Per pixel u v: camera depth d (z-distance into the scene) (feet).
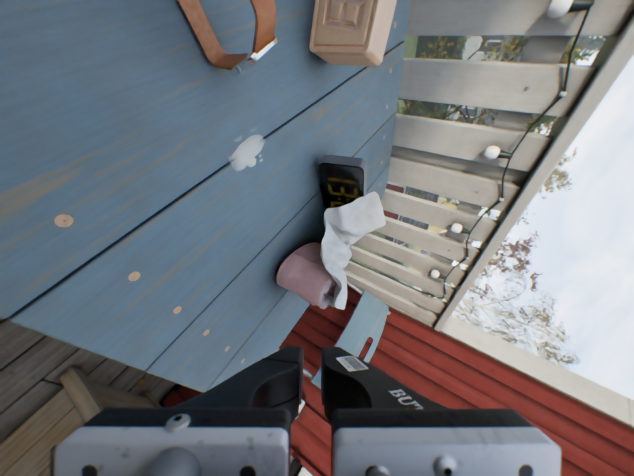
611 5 1.380
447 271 3.469
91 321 0.660
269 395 0.285
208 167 0.780
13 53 0.404
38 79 0.436
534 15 1.560
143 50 0.542
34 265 0.523
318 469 3.462
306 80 1.000
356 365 0.320
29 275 0.522
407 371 4.186
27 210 0.485
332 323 4.885
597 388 3.699
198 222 0.825
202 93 0.681
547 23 1.551
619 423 3.470
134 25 0.514
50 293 0.565
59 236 0.540
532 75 1.741
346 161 1.197
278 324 1.623
